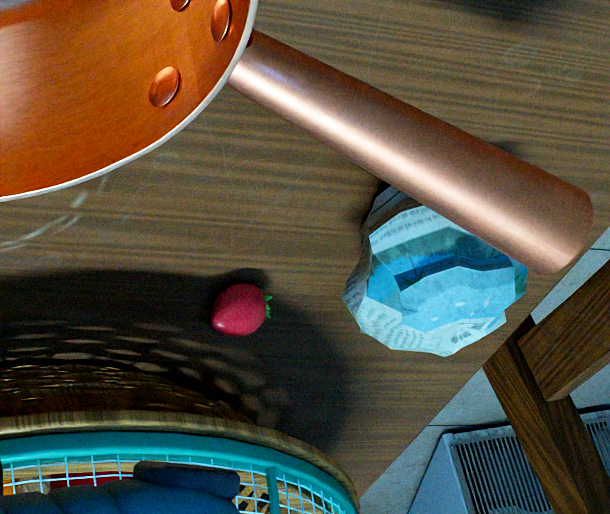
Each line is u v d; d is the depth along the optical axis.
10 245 0.482
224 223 0.500
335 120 0.344
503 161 0.367
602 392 2.564
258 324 0.528
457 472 2.473
